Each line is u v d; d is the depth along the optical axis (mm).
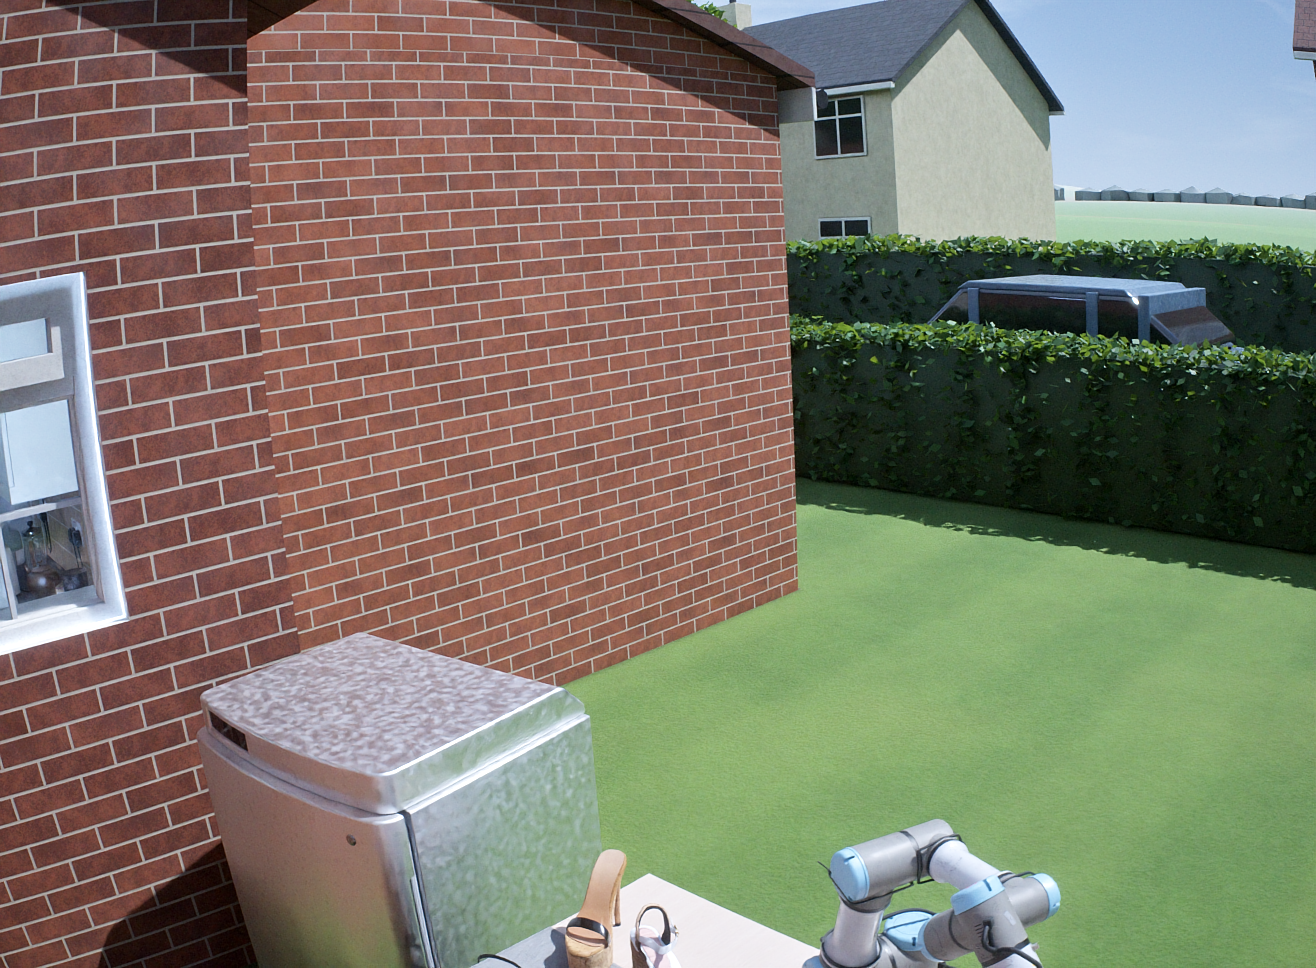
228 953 2837
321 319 3950
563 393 4802
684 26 5011
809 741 4281
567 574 4938
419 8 4031
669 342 5211
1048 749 4010
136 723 2613
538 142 4536
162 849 2680
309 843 2185
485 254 4428
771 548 5913
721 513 5602
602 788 4002
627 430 5090
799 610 5790
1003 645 5091
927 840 1446
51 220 2303
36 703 2401
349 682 2546
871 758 4094
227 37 2552
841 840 3529
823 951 1513
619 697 4822
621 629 5209
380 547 4248
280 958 2449
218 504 2737
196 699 2737
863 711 4515
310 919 2272
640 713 4645
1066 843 3337
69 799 2475
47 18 2167
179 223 2557
